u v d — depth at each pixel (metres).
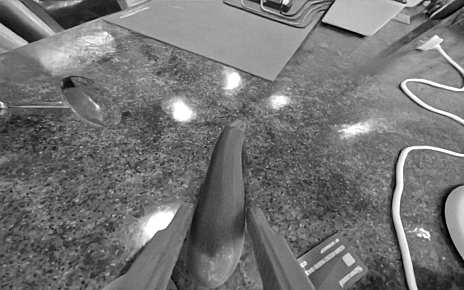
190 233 0.093
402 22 0.417
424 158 0.194
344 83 0.249
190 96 0.193
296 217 0.140
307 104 0.214
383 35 0.360
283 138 0.181
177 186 0.140
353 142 0.192
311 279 0.118
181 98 0.190
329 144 0.185
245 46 0.259
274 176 0.156
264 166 0.160
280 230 0.133
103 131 0.156
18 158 0.134
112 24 0.245
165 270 0.053
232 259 0.081
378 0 0.277
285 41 0.283
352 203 0.153
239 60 0.238
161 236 0.066
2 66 0.179
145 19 0.259
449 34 0.420
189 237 0.092
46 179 0.129
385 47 0.331
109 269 0.107
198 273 0.077
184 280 0.110
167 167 0.147
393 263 0.132
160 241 0.063
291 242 0.130
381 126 0.212
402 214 0.154
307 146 0.180
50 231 0.113
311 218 0.141
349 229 0.141
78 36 0.221
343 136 0.194
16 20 0.656
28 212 0.117
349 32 0.344
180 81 0.204
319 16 0.359
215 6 0.315
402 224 0.150
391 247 0.138
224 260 0.078
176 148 0.157
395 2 0.272
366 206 0.154
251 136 0.176
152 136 0.160
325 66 0.266
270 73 0.232
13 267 0.102
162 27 0.254
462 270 0.137
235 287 0.111
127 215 0.124
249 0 0.348
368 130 0.205
